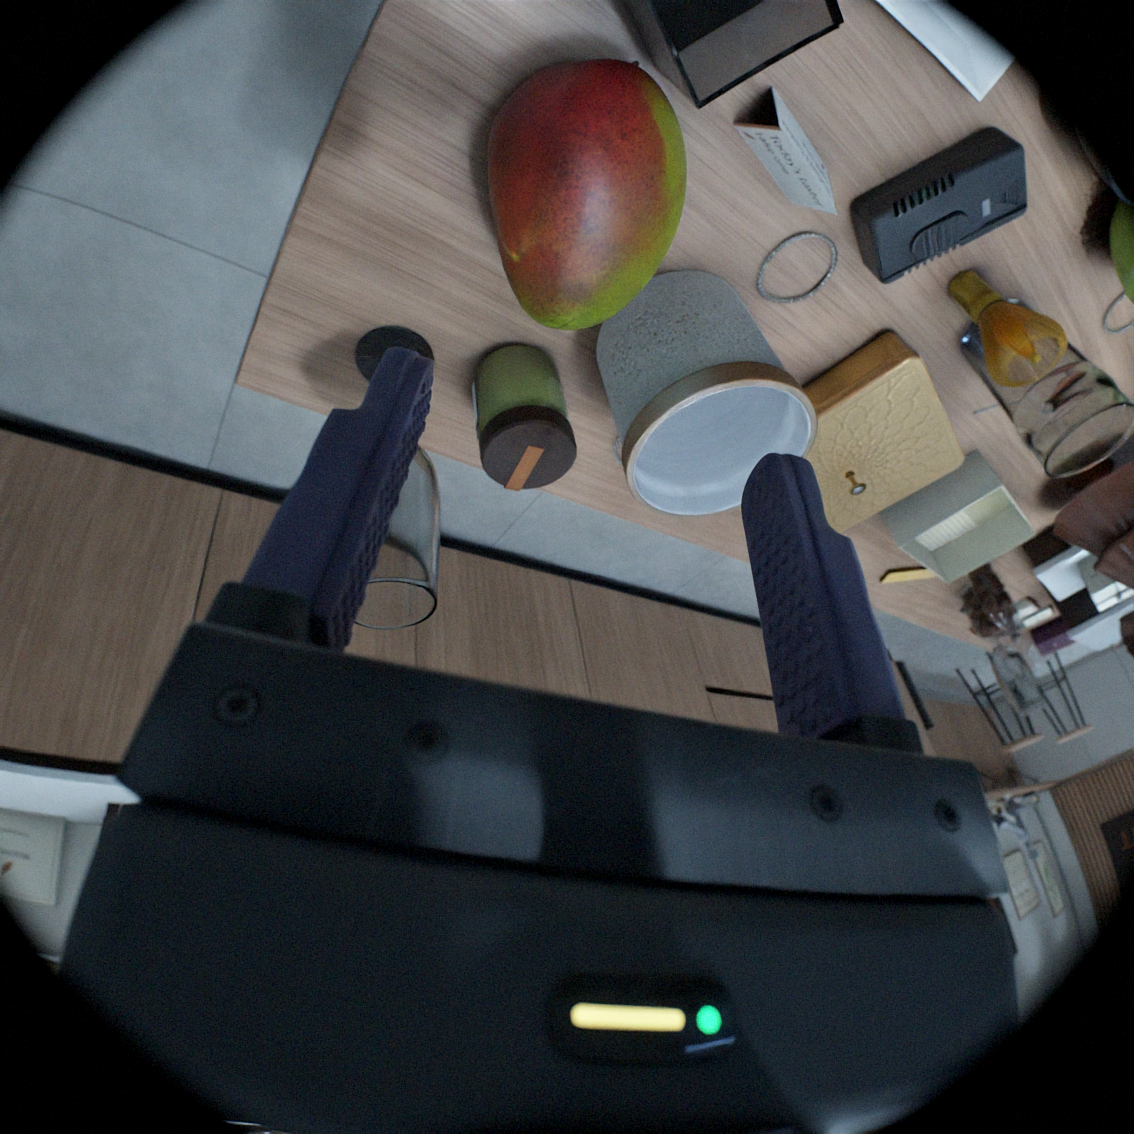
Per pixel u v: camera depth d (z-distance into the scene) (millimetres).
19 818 1065
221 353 1243
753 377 330
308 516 91
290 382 431
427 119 303
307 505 93
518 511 1871
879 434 520
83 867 1133
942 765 79
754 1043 51
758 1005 53
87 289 1054
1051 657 4627
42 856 1056
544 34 276
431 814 58
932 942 61
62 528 1168
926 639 3550
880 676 103
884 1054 52
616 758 67
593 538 2062
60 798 1012
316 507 93
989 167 329
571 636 1945
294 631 77
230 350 1242
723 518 670
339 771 58
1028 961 3364
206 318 1168
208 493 1440
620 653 2045
